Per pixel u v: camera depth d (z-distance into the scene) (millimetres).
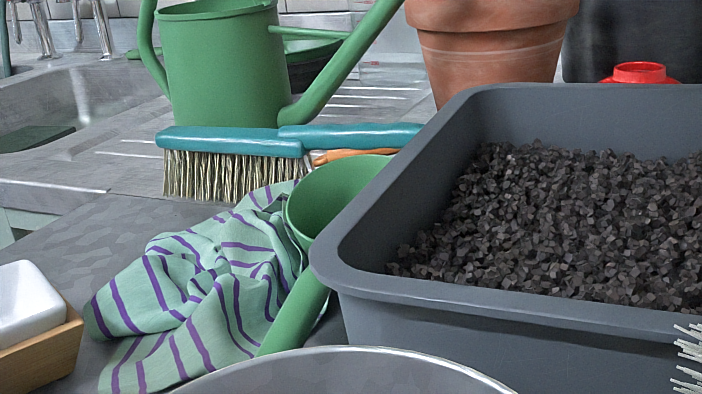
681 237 344
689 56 788
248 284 435
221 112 692
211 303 404
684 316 195
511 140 450
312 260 248
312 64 968
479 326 224
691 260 287
